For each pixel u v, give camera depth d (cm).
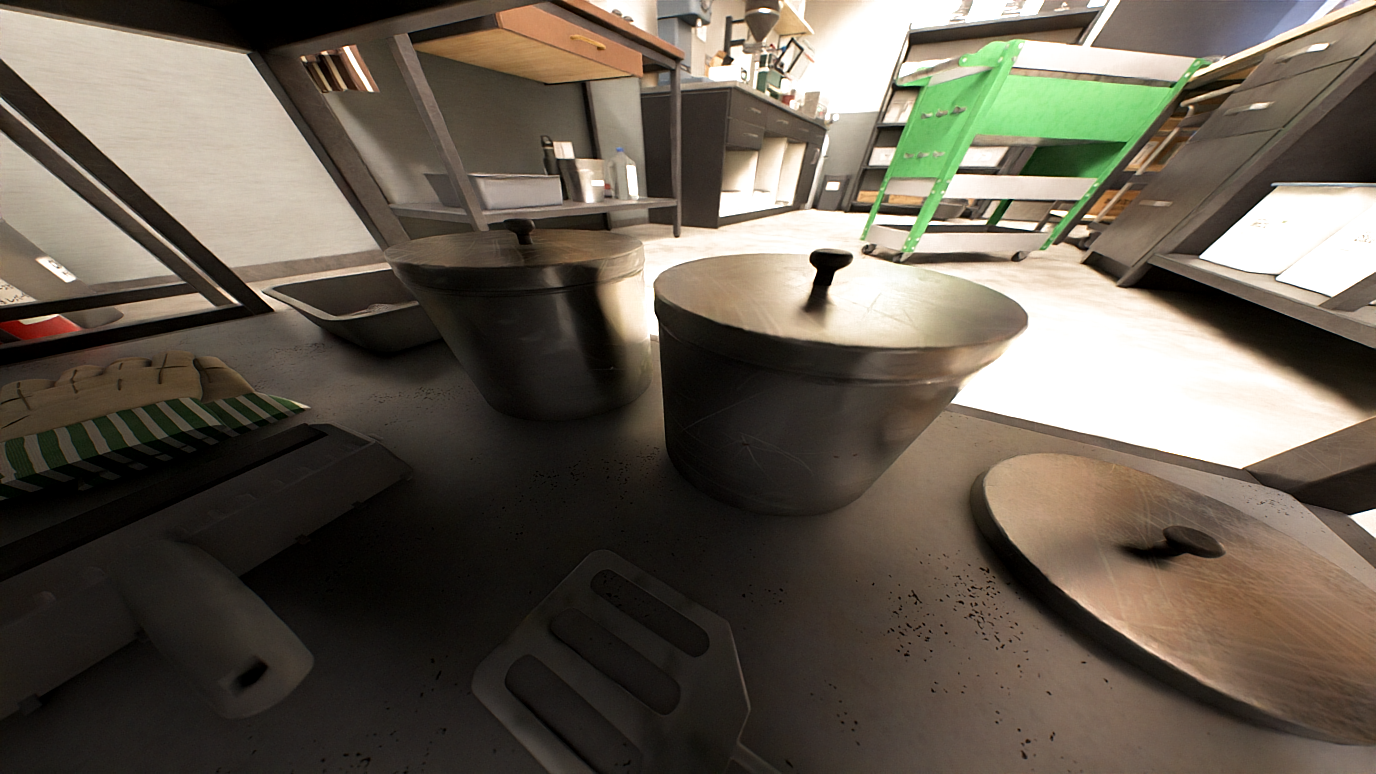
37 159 48.4
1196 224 103.7
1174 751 13.5
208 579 14.0
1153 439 48.9
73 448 23.5
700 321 13.2
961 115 110.0
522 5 27.7
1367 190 73.2
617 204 146.6
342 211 114.7
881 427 14.7
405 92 115.4
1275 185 90.0
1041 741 13.6
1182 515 21.5
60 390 29.4
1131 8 225.4
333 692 14.4
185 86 83.1
